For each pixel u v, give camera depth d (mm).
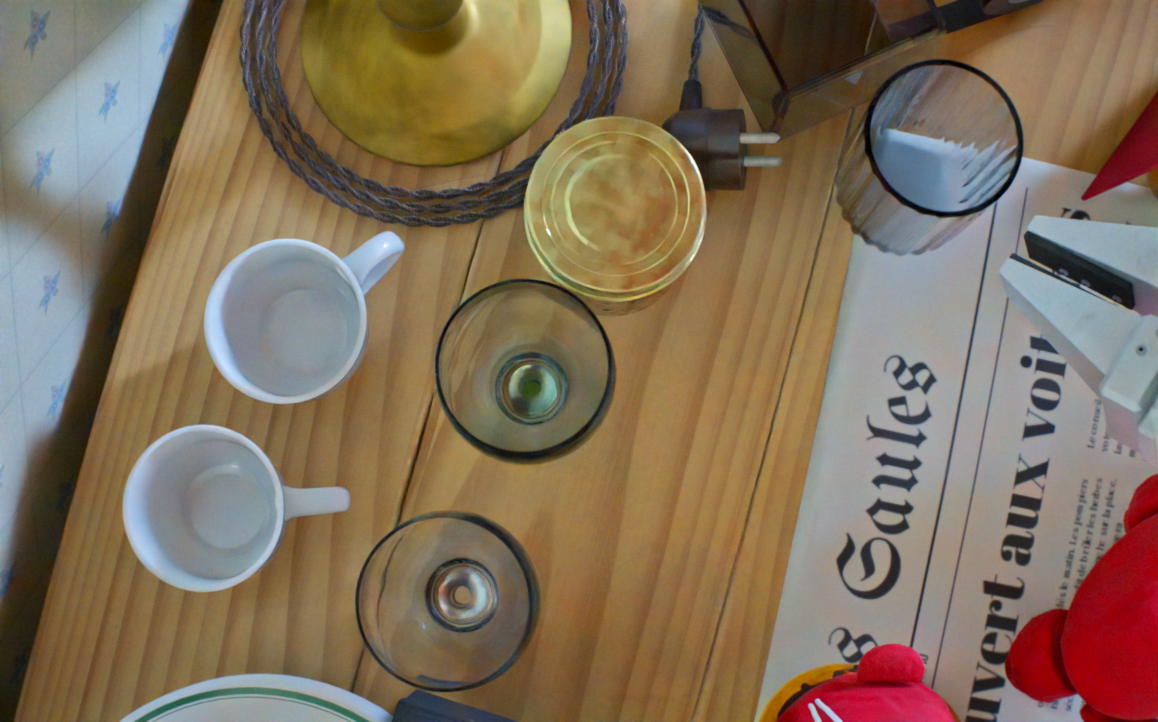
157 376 733
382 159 743
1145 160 674
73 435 771
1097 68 748
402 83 724
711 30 749
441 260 738
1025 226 740
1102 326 383
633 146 641
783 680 719
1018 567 724
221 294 688
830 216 741
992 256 739
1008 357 734
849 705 615
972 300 737
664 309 736
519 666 720
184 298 737
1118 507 727
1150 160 665
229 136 744
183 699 676
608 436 730
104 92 689
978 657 720
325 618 722
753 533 726
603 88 743
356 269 687
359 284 690
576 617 722
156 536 698
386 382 733
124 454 729
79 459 789
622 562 725
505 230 740
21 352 674
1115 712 642
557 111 745
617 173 640
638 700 719
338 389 732
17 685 775
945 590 723
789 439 730
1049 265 410
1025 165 743
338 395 732
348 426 731
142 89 736
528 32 731
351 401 732
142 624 722
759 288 737
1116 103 746
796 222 740
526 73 730
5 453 685
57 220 676
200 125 745
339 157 743
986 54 748
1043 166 743
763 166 743
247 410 731
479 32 724
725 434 731
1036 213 741
